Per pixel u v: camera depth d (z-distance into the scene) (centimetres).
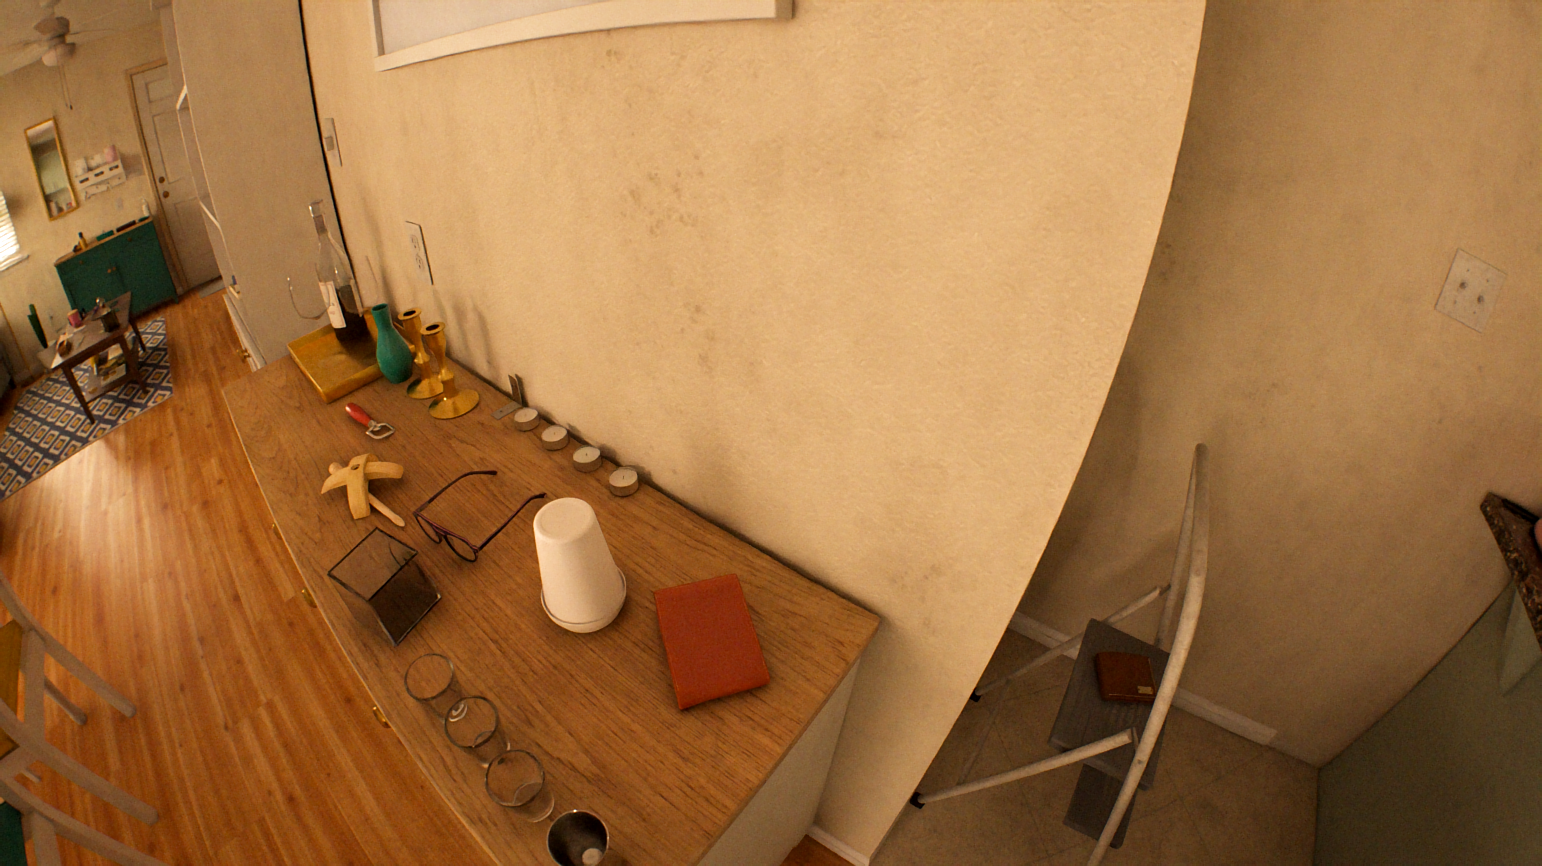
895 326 44.0
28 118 202.8
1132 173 28.6
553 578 52.2
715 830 40.8
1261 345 83.3
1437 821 49.9
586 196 59.0
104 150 272.1
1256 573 99.0
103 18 197.1
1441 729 61.2
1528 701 40.4
